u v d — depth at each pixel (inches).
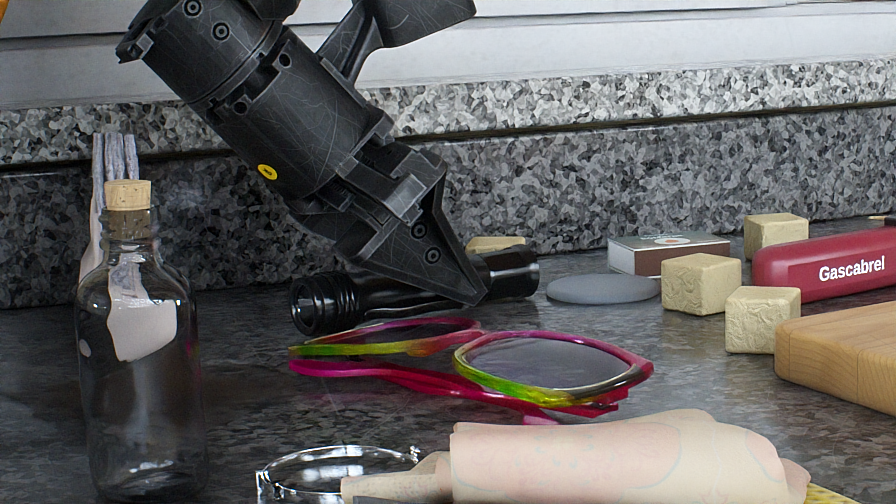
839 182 39.72
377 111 28.06
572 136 35.74
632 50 38.59
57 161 30.79
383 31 27.90
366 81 34.83
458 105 33.94
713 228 37.85
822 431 21.84
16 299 29.45
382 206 26.15
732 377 24.88
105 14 32.18
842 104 40.97
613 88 35.88
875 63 39.73
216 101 27.16
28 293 29.58
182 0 25.69
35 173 29.56
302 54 27.26
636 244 33.33
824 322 24.78
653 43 38.88
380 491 17.06
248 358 26.12
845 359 23.20
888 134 40.44
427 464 18.87
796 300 26.67
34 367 25.08
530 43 37.15
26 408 22.60
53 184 29.75
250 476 19.84
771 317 26.17
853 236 30.81
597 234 36.23
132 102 30.33
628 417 22.73
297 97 26.91
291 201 28.03
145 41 25.78
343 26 28.18
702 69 37.16
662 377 24.96
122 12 32.37
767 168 38.55
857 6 42.84
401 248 28.28
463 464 15.88
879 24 42.47
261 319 29.11
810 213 39.32
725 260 29.67
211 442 21.28
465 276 29.18
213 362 25.79
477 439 16.06
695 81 37.00
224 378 24.64
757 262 29.70
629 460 16.03
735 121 38.00
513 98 34.61
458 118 33.96
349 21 28.22
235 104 26.72
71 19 31.80
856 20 42.06
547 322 28.94
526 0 37.33
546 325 28.70
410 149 27.00
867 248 30.75
